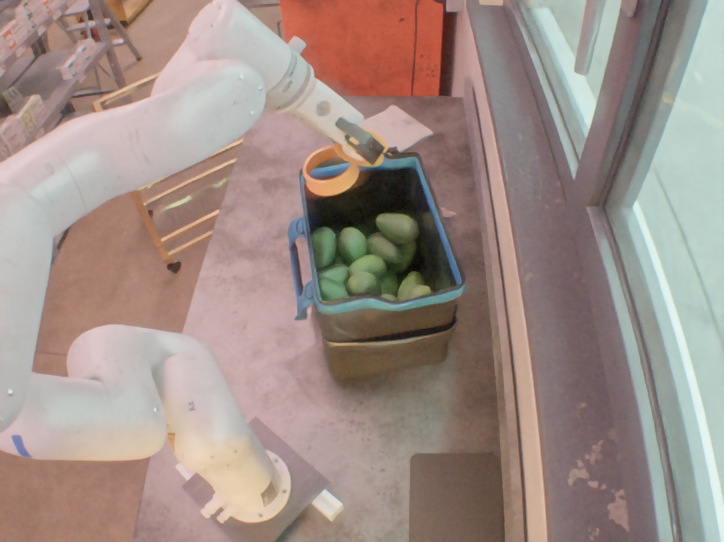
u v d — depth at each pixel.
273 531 0.767
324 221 1.060
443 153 1.366
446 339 0.918
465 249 1.158
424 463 0.863
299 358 1.005
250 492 0.706
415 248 1.083
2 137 1.953
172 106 0.431
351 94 2.116
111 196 0.460
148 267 2.348
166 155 0.444
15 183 0.375
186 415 0.564
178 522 0.807
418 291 0.963
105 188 0.441
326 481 0.818
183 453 0.556
